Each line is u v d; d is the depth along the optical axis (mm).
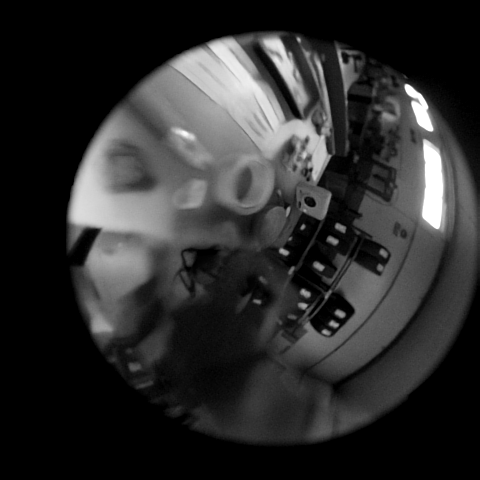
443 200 805
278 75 79
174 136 64
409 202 1349
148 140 54
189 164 118
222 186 153
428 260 1049
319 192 349
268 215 328
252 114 132
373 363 1072
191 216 164
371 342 1377
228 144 144
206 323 53
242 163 145
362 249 1421
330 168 2204
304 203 411
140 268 598
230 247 91
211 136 116
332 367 1600
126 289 473
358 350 1462
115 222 59
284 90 117
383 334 1295
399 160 1385
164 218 125
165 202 116
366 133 1305
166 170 96
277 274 84
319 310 1592
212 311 59
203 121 91
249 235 324
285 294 75
